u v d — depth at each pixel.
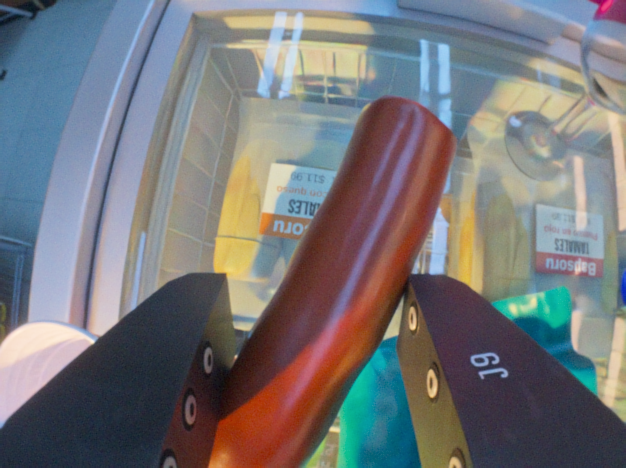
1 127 1.267
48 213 0.245
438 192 0.096
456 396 0.058
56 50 1.296
